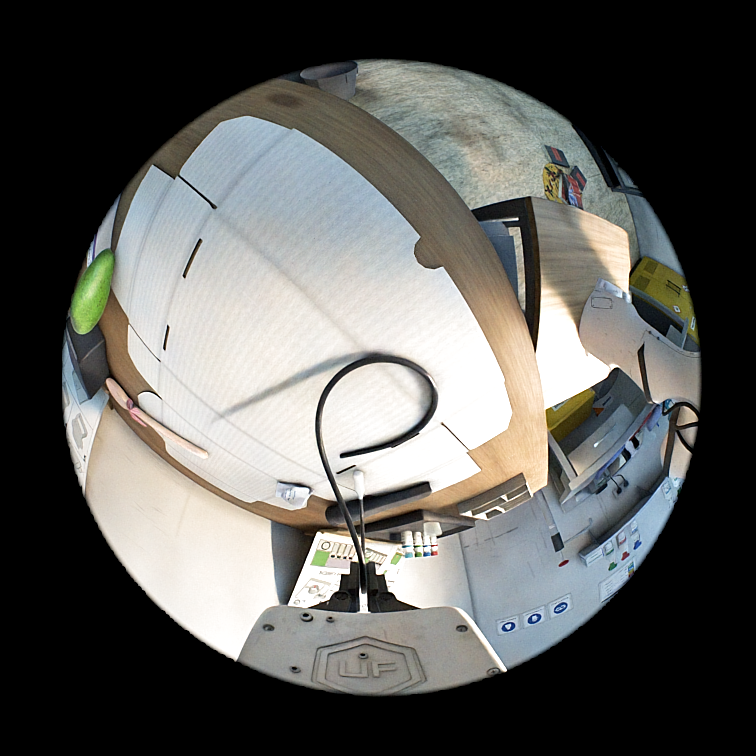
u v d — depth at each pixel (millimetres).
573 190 368
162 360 119
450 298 115
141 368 118
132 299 74
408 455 209
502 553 858
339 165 64
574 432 1029
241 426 173
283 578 312
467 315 122
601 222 118
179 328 106
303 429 176
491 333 133
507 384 163
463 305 118
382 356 133
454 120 314
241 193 63
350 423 174
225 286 97
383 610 57
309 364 137
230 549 272
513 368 153
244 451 200
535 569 593
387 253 98
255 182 61
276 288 104
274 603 225
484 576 797
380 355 136
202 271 86
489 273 107
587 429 945
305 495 243
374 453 203
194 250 77
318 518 368
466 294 116
